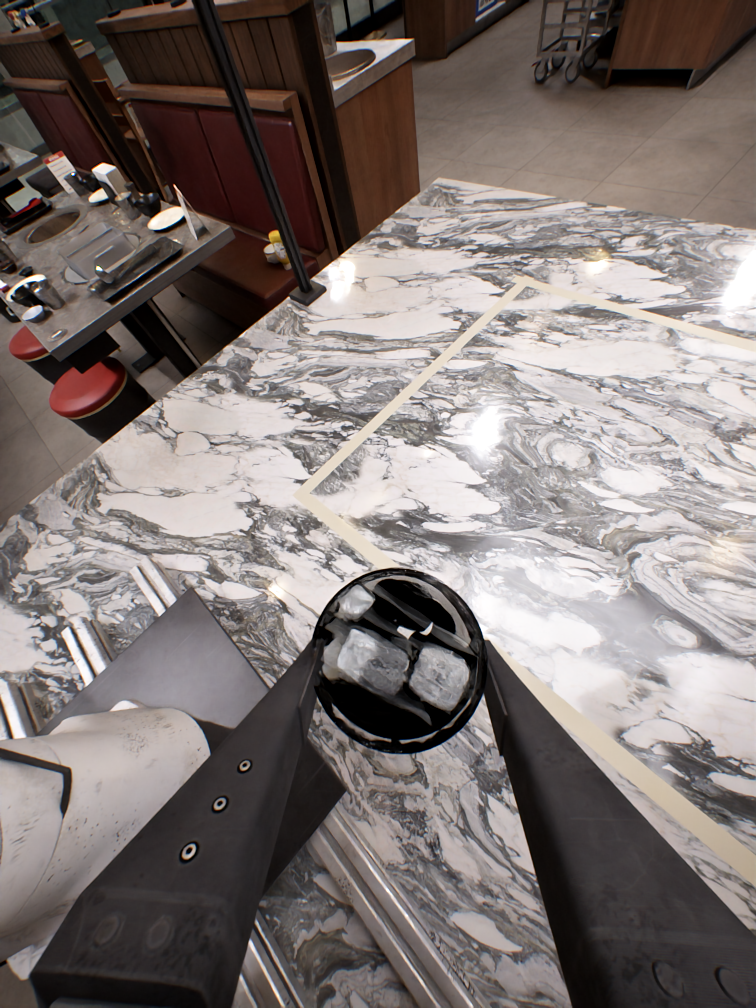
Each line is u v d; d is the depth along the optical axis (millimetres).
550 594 403
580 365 541
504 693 137
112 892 82
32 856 215
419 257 752
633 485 442
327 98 1350
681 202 2065
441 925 302
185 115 1729
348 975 299
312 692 153
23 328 1967
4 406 2482
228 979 80
